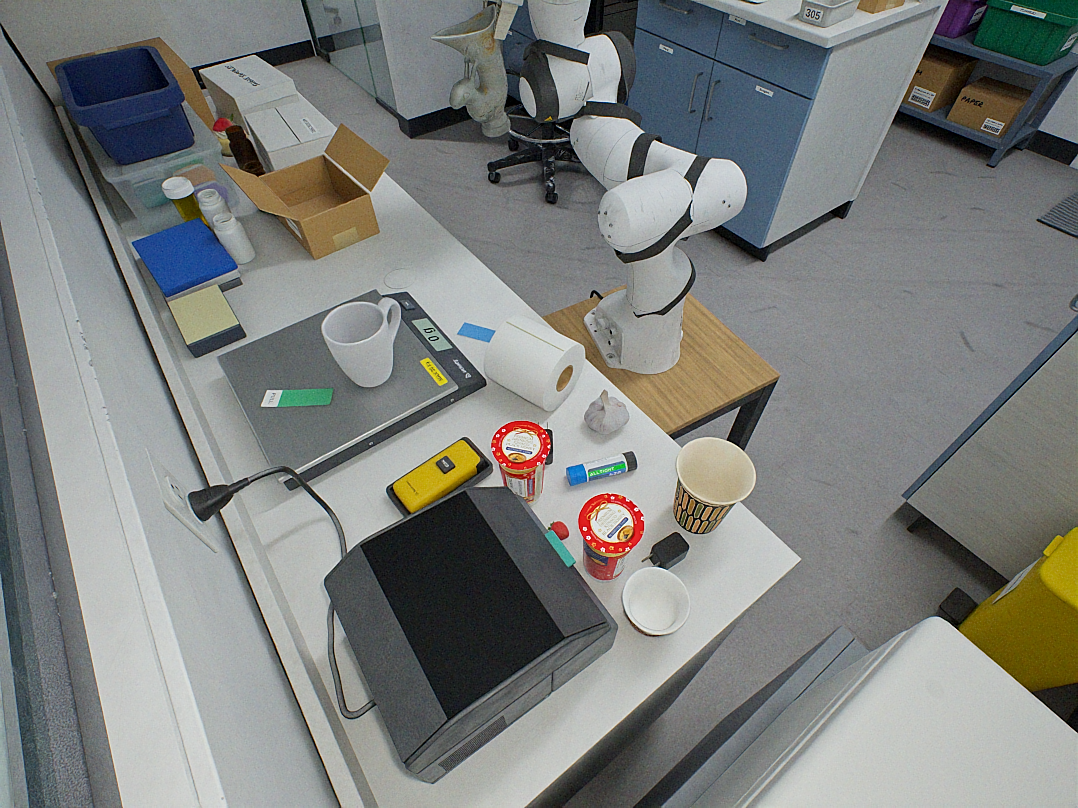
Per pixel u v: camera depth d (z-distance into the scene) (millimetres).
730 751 706
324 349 855
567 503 739
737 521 720
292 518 728
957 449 1436
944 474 1466
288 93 1394
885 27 1882
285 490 754
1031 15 2573
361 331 804
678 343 1125
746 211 2323
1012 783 386
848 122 2133
